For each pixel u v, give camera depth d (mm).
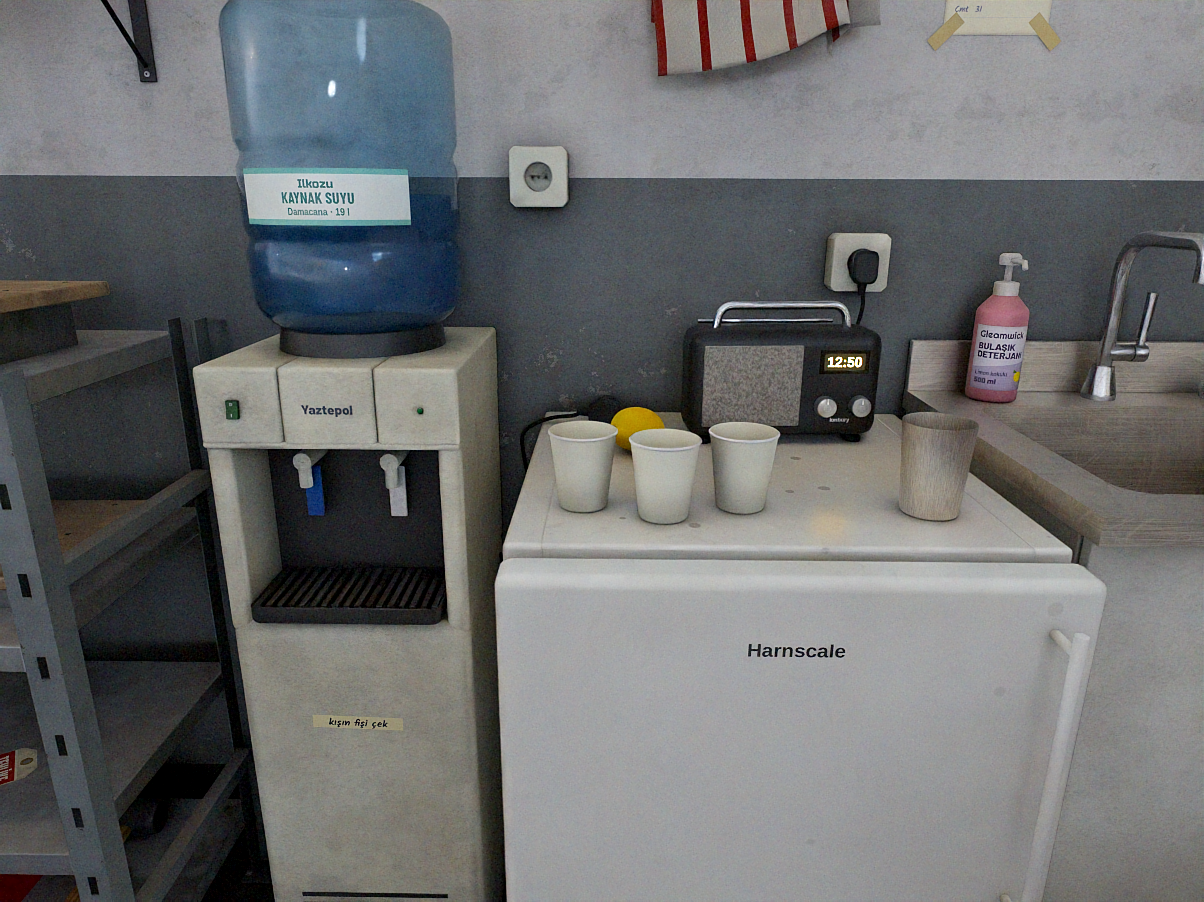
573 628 725
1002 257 1164
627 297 1255
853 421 1083
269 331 1278
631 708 749
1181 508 787
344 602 1064
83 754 915
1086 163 1189
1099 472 1211
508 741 762
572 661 735
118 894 982
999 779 767
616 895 814
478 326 1272
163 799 1432
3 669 880
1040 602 711
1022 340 1173
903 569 731
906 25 1138
